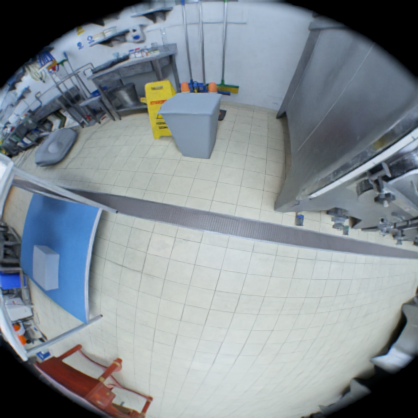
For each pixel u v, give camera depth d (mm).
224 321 815
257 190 1053
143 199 1040
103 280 878
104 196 1060
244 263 924
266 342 746
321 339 703
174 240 965
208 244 958
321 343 686
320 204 687
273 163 1117
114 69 507
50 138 935
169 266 920
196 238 968
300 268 905
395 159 176
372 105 141
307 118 567
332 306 800
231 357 708
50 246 715
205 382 589
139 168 1114
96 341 685
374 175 260
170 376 608
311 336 728
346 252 923
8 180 170
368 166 233
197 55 647
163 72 877
